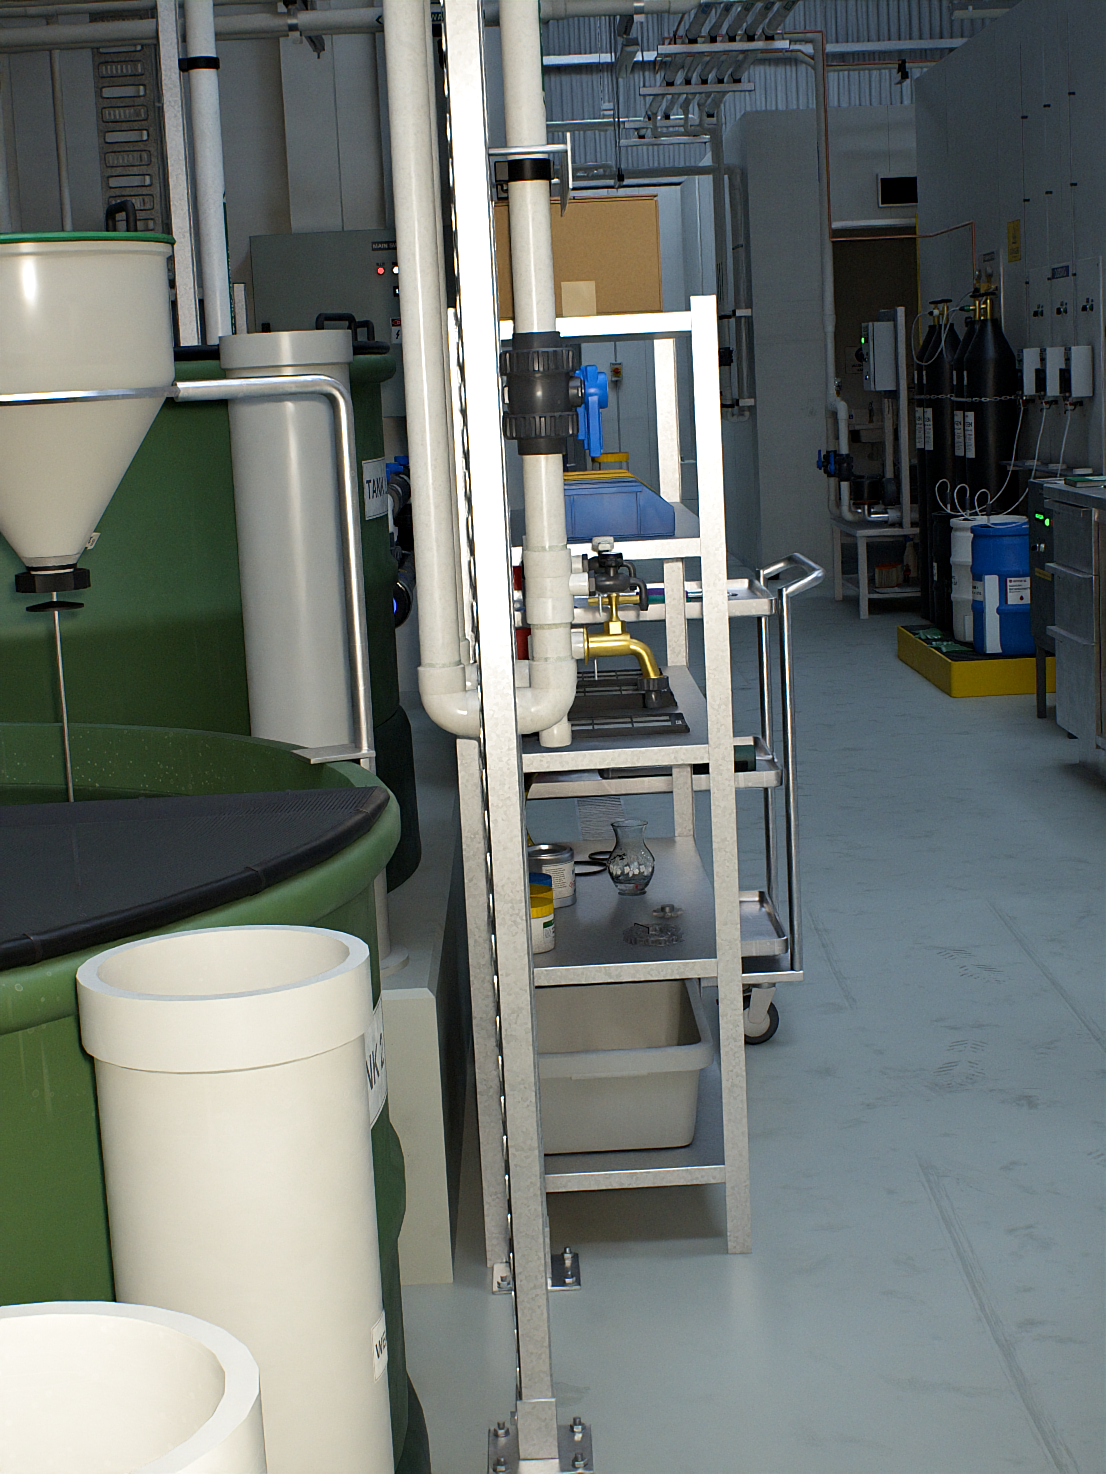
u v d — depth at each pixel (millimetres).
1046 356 9098
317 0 8684
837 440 14570
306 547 3261
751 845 6285
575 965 3339
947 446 10919
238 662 3576
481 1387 2997
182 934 1583
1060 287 9160
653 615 4273
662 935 3444
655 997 3845
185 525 3487
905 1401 2892
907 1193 3617
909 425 16195
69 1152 1691
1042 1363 2979
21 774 2856
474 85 2522
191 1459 802
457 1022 4016
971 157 10828
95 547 3408
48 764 2839
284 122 8754
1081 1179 3635
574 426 2686
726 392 13822
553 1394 2771
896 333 11319
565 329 3191
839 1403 2897
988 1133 3875
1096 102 8473
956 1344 3052
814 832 6415
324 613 3283
